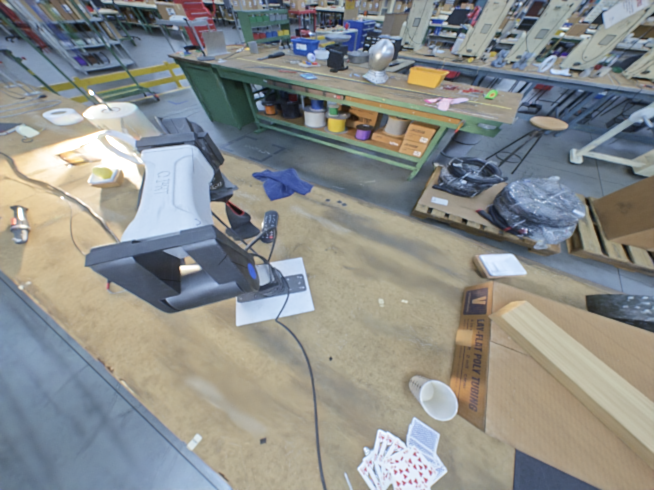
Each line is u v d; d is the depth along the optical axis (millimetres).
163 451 915
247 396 426
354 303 556
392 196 2060
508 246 1699
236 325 503
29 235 668
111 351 470
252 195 822
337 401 425
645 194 1548
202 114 3159
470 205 1840
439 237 711
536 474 367
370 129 2119
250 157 2436
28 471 867
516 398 353
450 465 373
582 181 2315
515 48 2775
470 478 363
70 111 1177
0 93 1443
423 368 466
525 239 1610
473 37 2867
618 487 292
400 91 1676
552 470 371
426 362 474
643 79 2552
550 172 2413
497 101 1590
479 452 384
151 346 479
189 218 170
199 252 157
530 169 2441
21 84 1567
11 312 1266
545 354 367
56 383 1055
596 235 1804
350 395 431
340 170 2320
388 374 457
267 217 720
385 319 532
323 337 501
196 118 3065
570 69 2777
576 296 587
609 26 2309
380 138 2183
